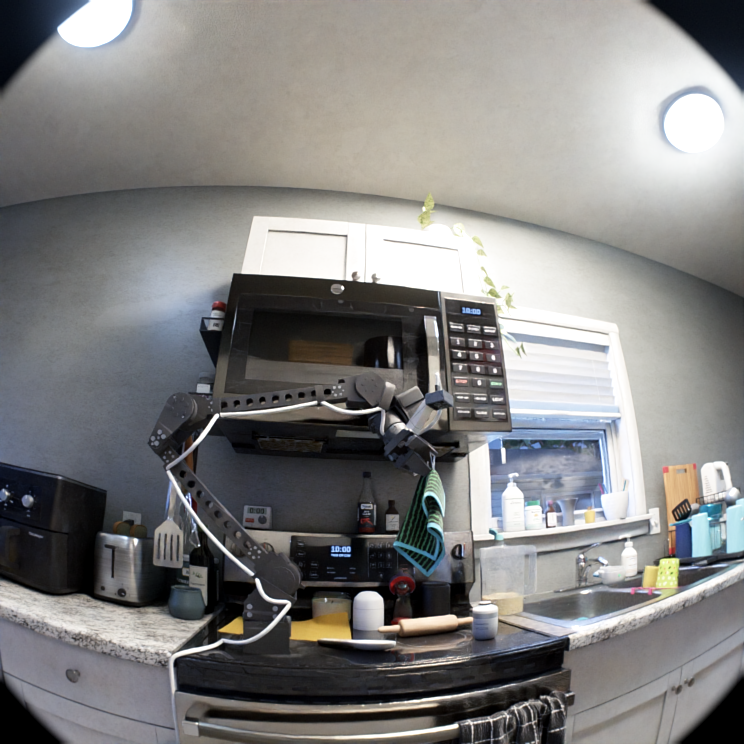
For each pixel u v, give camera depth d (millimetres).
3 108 962
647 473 1566
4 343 1289
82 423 1262
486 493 1414
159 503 1228
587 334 1763
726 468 1352
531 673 650
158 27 905
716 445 1708
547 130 1400
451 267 1348
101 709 497
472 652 663
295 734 480
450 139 1513
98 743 462
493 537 1331
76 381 1309
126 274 1497
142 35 917
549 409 1610
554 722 511
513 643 691
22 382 1257
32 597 623
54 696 475
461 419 1042
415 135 1504
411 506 760
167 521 870
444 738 497
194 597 859
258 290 1078
